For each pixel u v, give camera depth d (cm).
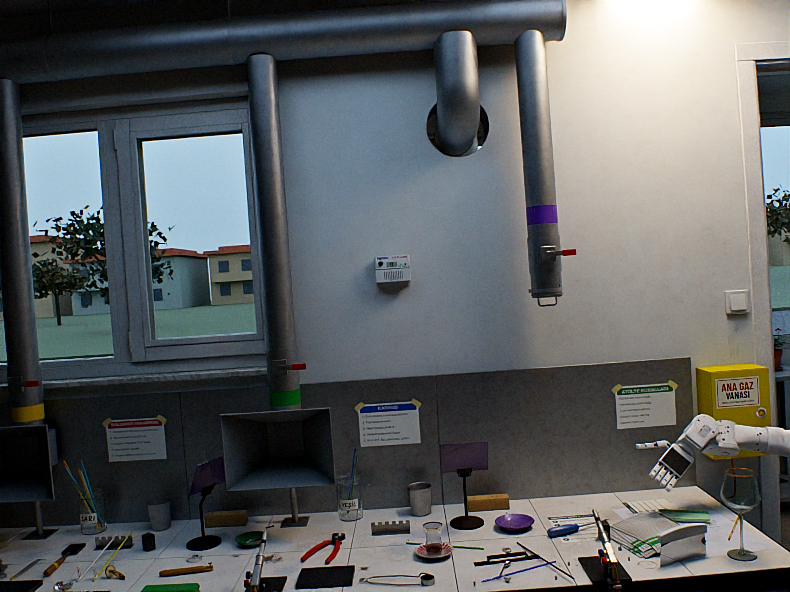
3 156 218.8
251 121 219.5
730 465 233.0
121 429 233.6
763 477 231.7
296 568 188.0
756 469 232.9
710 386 221.1
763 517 232.0
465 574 176.9
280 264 219.0
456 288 232.8
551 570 175.3
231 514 225.1
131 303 239.4
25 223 223.6
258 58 216.9
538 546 191.5
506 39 218.5
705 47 229.7
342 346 233.7
